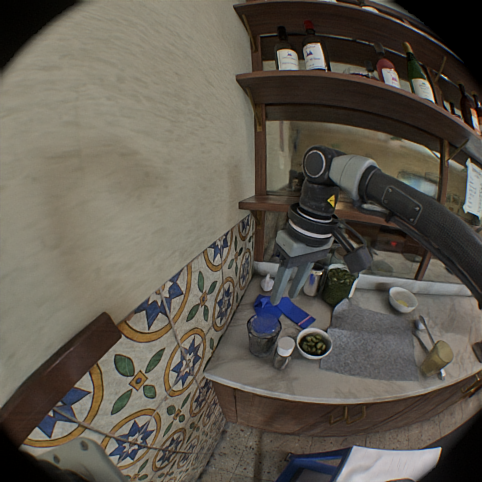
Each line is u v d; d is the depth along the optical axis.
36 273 0.069
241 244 0.547
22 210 0.054
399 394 0.199
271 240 0.705
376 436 0.404
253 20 0.232
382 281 0.581
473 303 0.290
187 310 0.283
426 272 0.483
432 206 0.070
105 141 0.107
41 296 0.072
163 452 0.181
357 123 0.406
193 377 0.318
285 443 0.576
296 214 0.195
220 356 0.408
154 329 0.204
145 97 0.127
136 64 0.093
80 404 0.079
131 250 0.163
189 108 0.201
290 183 0.589
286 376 0.341
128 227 0.156
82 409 0.078
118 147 0.122
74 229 0.100
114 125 0.109
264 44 0.352
